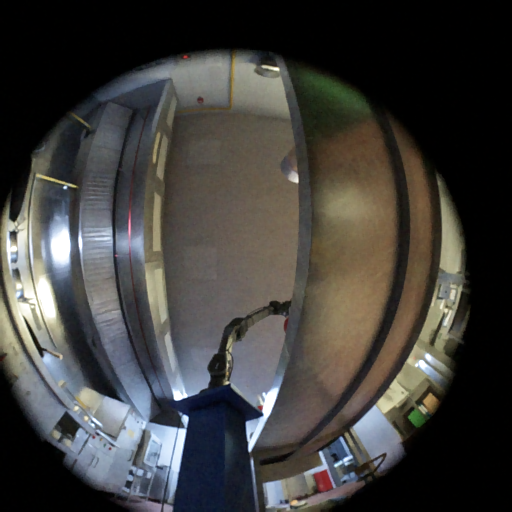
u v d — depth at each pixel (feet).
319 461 1.758
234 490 0.280
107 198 4.563
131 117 3.436
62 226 3.220
